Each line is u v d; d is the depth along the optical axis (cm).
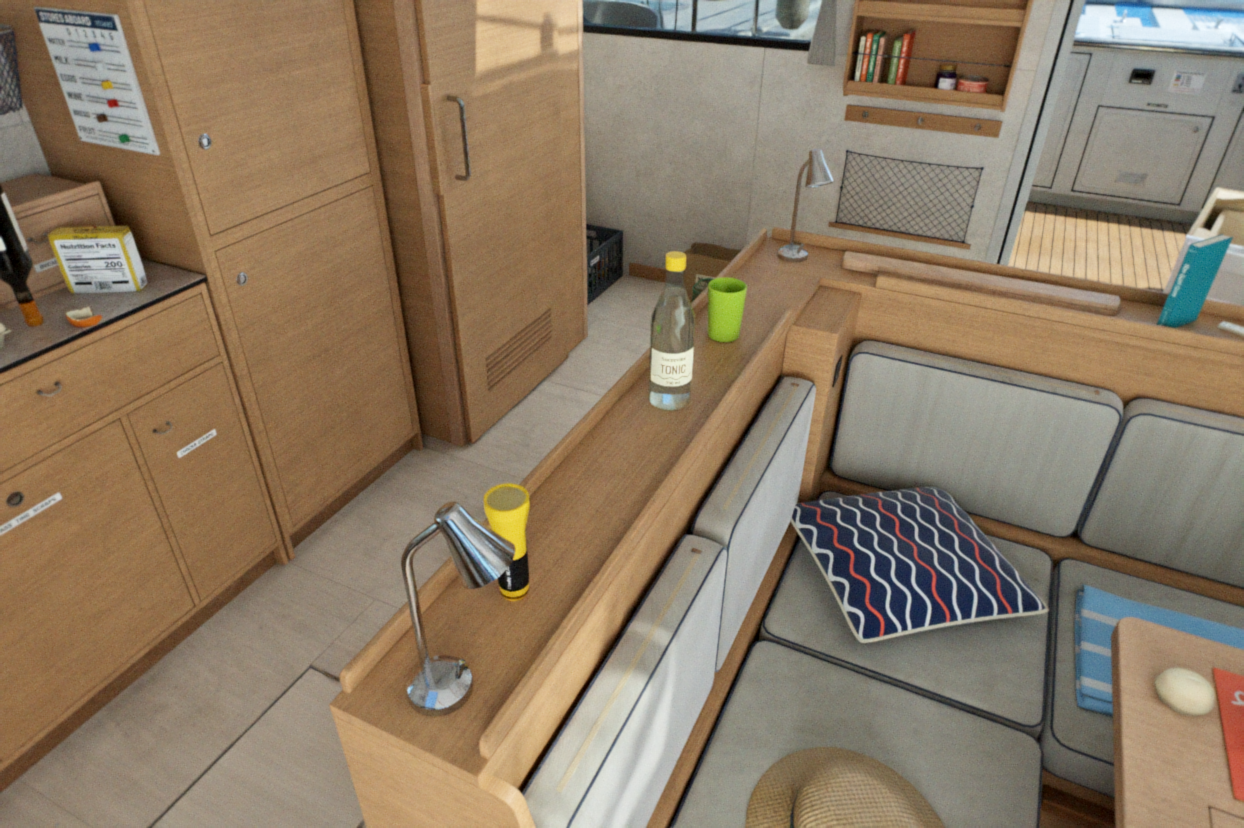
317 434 232.5
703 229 377.3
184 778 178.5
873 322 182.2
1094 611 160.6
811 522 172.6
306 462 231.3
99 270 174.0
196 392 191.7
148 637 196.7
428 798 87.6
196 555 203.8
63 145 186.0
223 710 193.2
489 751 80.9
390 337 251.2
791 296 172.9
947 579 155.3
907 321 178.6
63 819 170.6
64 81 173.5
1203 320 164.6
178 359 185.1
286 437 221.8
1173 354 158.2
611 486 118.4
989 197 316.5
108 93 169.2
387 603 222.0
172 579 198.9
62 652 177.0
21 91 183.0
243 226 192.1
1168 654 113.4
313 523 244.9
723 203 366.5
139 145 173.1
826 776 121.4
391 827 96.3
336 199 216.7
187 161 175.0
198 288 185.2
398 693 88.1
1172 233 459.5
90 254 171.9
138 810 172.4
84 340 164.3
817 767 124.4
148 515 188.2
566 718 103.1
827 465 202.0
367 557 237.0
